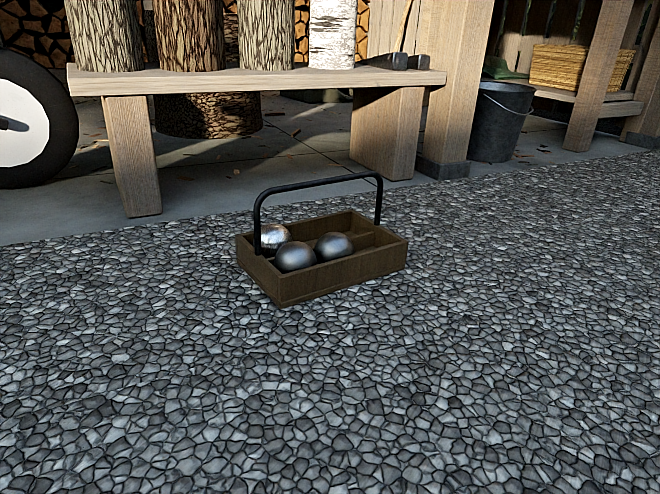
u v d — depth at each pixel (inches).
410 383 23.62
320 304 29.72
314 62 46.44
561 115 100.34
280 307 28.94
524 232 41.29
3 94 41.28
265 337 26.48
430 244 38.30
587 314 29.94
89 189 46.46
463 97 50.25
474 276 33.80
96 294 29.70
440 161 52.97
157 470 18.60
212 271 32.91
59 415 20.88
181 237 37.58
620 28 60.82
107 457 19.04
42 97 42.77
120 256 34.33
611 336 27.91
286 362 24.66
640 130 72.87
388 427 21.03
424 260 35.72
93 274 31.88
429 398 22.74
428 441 20.42
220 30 40.27
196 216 41.51
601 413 22.31
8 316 27.26
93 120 74.09
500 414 22.00
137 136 37.70
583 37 81.42
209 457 19.24
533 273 34.57
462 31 46.68
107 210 41.90
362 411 21.81
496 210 45.84
